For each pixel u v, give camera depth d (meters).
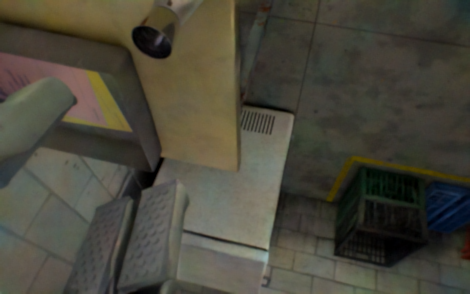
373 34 1.331
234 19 0.351
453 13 1.190
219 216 1.487
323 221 2.586
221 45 0.379
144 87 0.476
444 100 1.532
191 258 1.609
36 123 0.099
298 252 2.455
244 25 1.435
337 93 1.649
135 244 0.126
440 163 1.932
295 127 1.957
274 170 1.617
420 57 1.371
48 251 1.061
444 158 1.885
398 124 1.736
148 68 0.440
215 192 1.550
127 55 0.413
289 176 2.469
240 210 1.504
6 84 0.539
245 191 1.555
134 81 0.445
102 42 0.418
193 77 0.435
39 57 0.396
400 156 1.962
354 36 1.358
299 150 2.150
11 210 0.873
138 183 1.641
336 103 1.710
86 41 0.414
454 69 1.382
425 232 1.903
